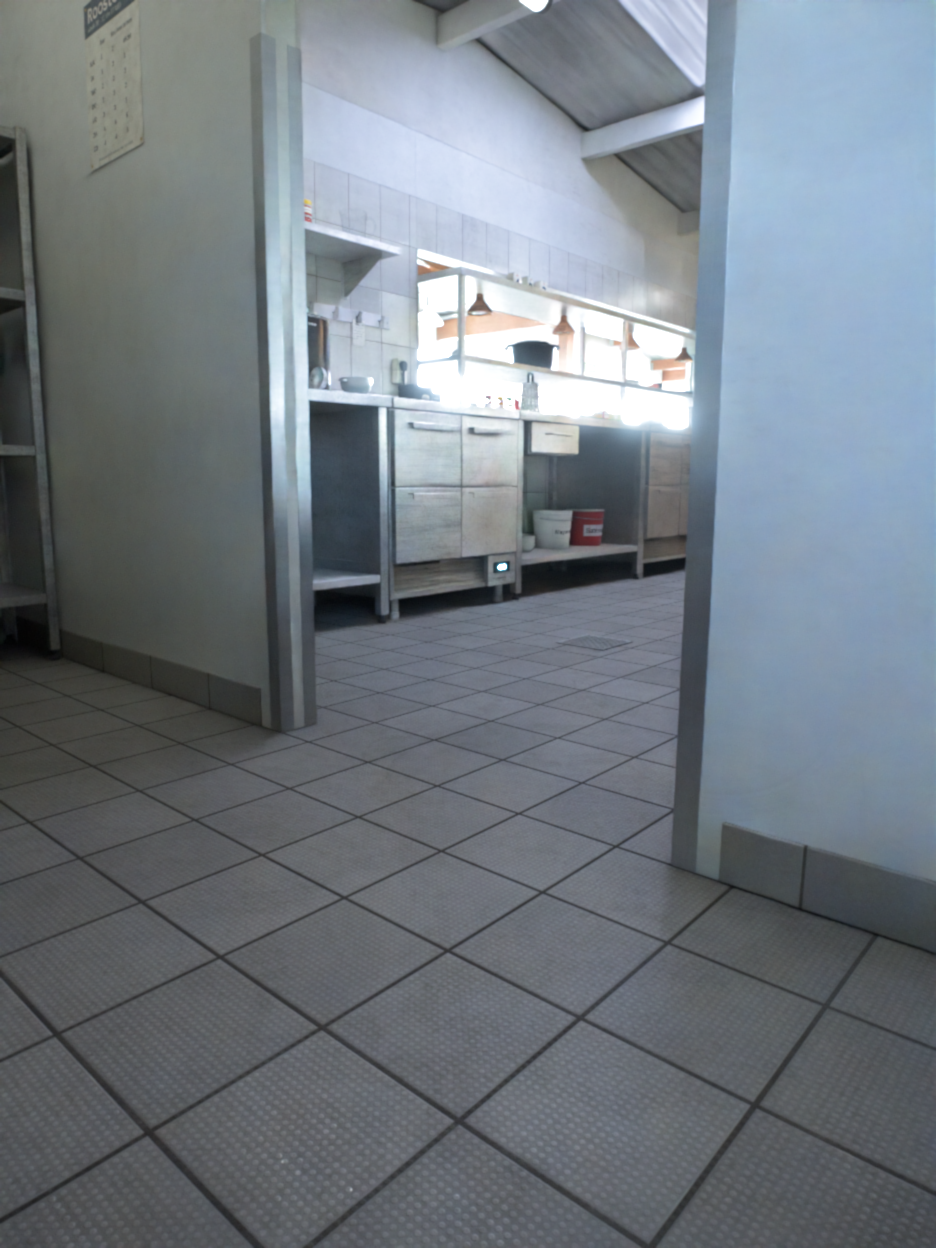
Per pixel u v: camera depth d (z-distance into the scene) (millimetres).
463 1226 643
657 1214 654
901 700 1016
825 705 1080
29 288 2459
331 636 3075
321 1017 900
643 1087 796
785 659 1108
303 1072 815
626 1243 628
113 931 1067
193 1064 823
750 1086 797
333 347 3864
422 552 3446
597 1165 703
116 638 2421
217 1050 845
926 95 916
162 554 2180
